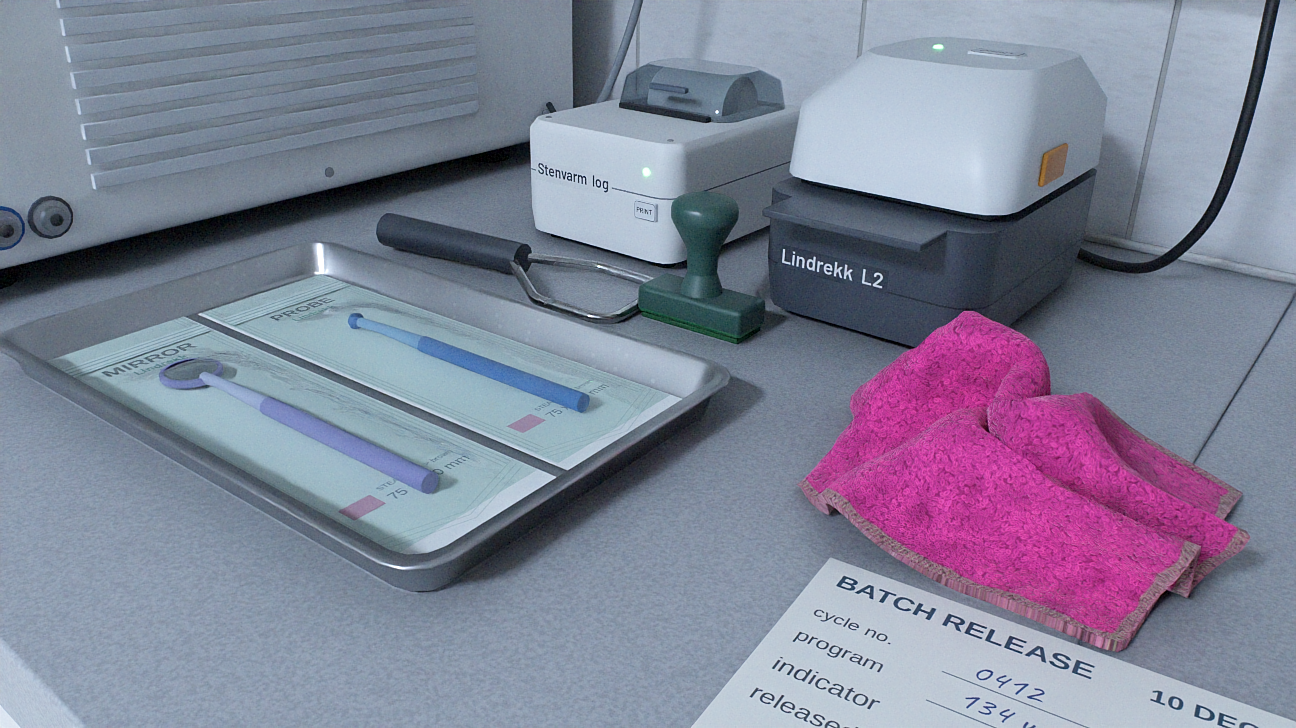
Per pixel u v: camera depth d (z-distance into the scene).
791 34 0.752
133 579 0.326
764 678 0.289
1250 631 0.311
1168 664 0.298
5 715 0.417
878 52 0.519
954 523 0.338
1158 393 0.460
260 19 0.601
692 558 0.342
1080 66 0.519
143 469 0.387
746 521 0.362
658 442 0.405
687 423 0.420
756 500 0.375
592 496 0.376
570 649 0.300
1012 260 0.479
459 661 0.295
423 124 0.718
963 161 0.460
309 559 0.338
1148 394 0.459
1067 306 0.556
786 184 0.521
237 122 0.608
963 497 0.338
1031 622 0.314
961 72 0.481
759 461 0.400
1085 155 0.529
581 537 0.352
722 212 0.485
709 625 0.311
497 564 0.337
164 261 0.597
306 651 0.297
